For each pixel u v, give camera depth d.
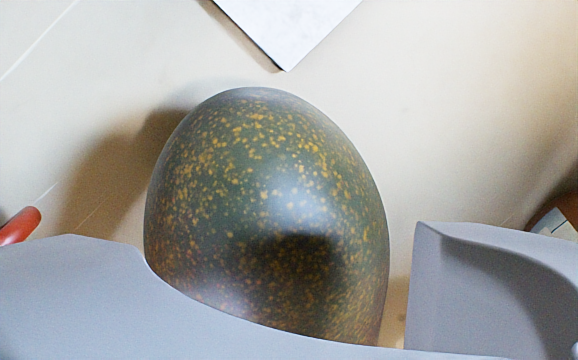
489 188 0.269
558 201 0.262
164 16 0.260
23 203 0.277
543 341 0.123
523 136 0.264
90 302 0.104
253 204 0.201
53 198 0.276
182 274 0.212
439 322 0.149
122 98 0.267
